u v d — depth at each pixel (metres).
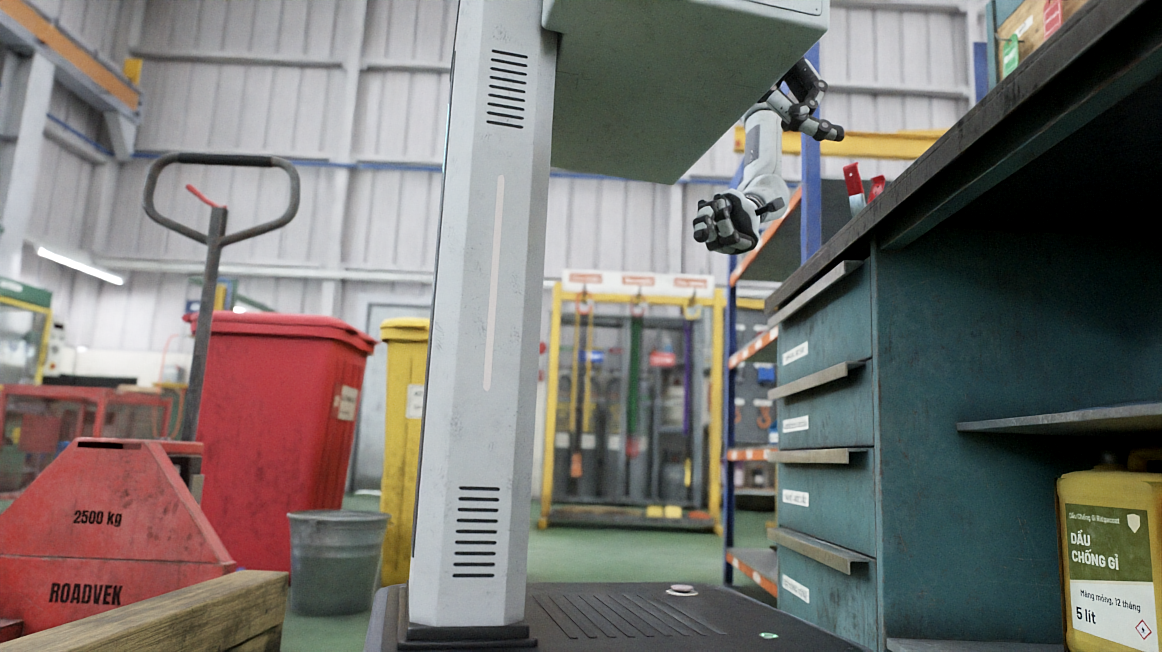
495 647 0.721
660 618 0.885
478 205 0.797
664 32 0.840
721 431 5.048
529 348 0.799
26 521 1.479
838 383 1.283
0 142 6.715
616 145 1.146
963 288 1.132
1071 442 1.094
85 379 7.770
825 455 1.233
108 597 1.457
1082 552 0.958
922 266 1.137
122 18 8.580
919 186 0.921
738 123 8.693
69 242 7.977
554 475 7.479
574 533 4.408
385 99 8.654
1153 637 0.840
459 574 0.733
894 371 1.108
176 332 8.131
